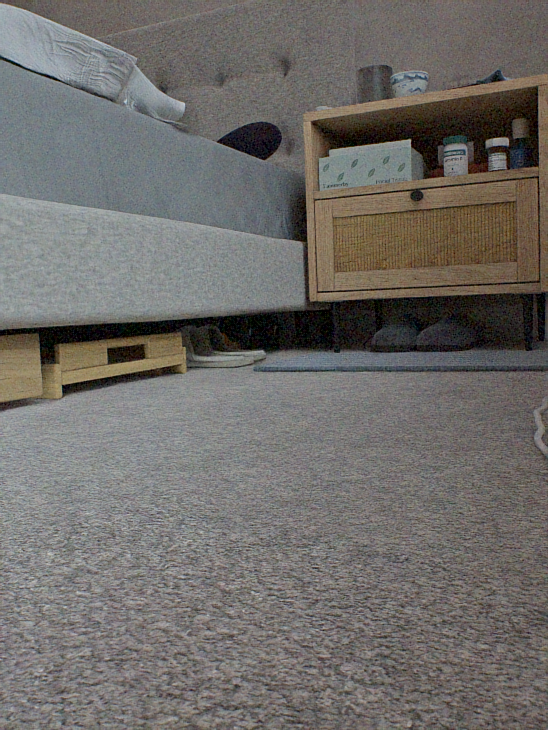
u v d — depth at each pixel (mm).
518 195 1394
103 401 938
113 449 612
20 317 838
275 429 677
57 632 266
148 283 1072
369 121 1580
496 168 1436
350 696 215
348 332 2102
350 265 1552
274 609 278
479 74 1903
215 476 500
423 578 303
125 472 523
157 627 267
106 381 1201
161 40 2146
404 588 293
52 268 885
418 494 433
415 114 1536
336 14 1917
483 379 1010
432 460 522
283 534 368
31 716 211
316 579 307
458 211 1448
